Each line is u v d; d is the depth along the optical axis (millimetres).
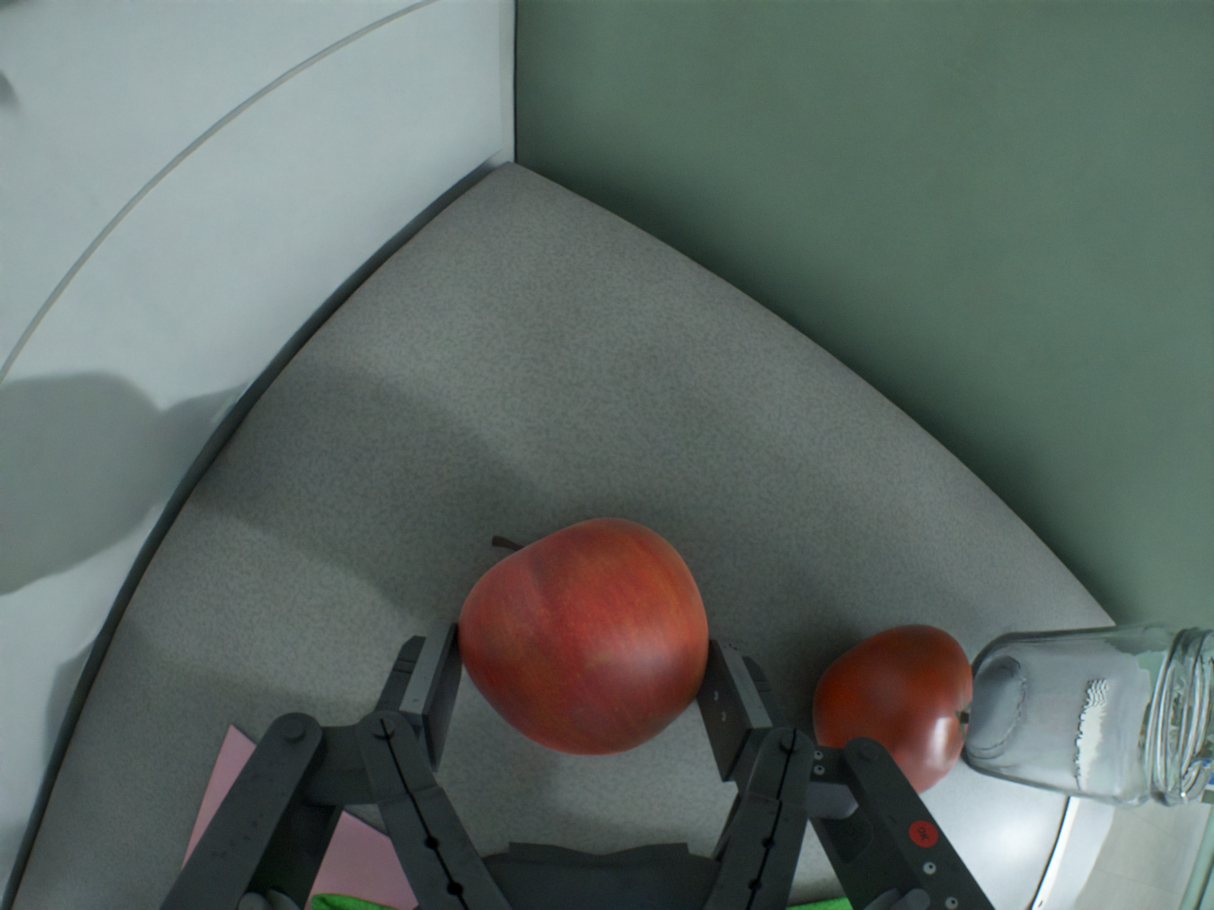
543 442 176
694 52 140
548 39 162
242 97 84
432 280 190
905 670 116
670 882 56
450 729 140
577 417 181
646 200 222
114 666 115
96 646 120
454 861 50
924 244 152
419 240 196
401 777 67
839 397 201
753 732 94
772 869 54
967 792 150
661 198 216
